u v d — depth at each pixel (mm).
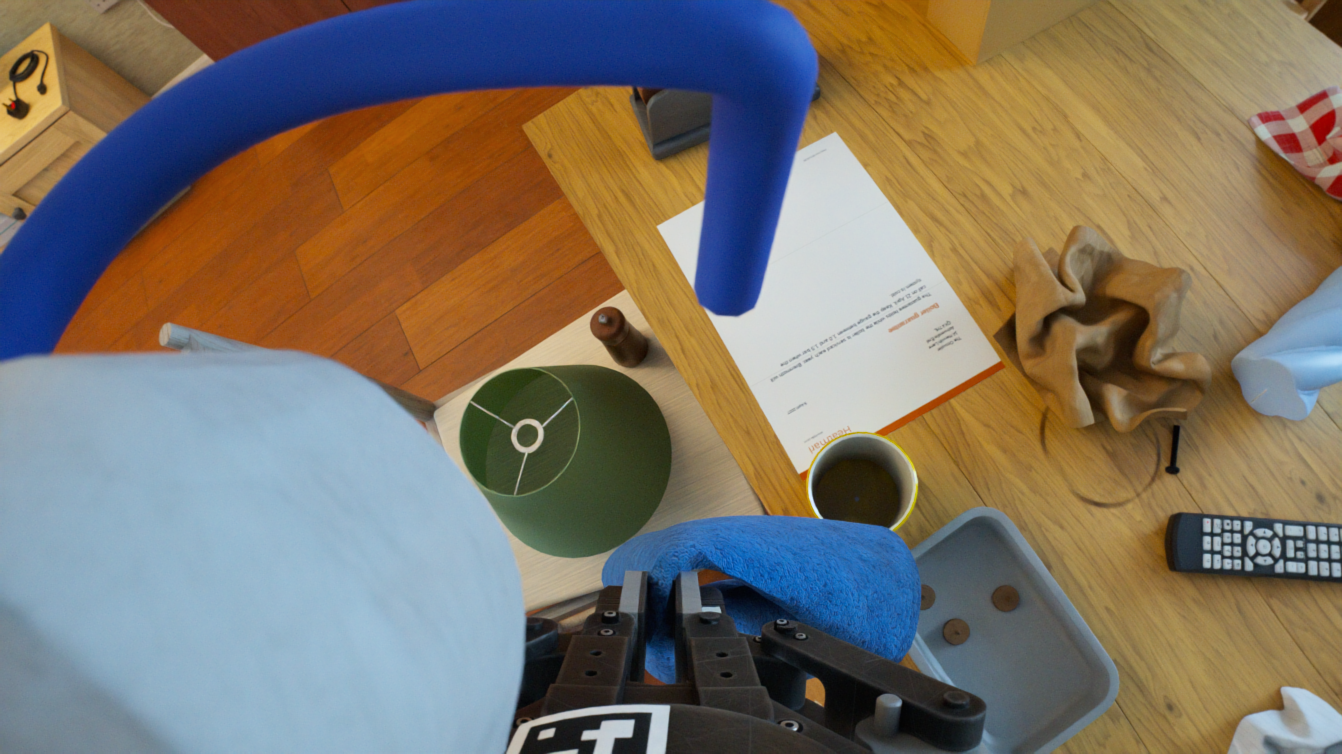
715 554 214
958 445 587
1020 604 540
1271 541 492
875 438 511
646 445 894
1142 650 510
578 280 1559
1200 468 537
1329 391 527
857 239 653
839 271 649
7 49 1630
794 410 623
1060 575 541
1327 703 467
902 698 126
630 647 150
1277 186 582
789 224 671
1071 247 560
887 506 579
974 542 561
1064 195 624
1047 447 571
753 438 625
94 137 1596
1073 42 665
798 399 625
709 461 934
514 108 1735
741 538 232
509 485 982
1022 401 585
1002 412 586
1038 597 536
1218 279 573
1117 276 562
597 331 887
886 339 623
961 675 535
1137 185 612
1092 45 660
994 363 598
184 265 1863
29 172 1566
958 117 667
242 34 1650
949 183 651
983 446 582
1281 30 621
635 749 68
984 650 536
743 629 236
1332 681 470
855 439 522
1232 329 559
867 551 273
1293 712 461
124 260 1940
